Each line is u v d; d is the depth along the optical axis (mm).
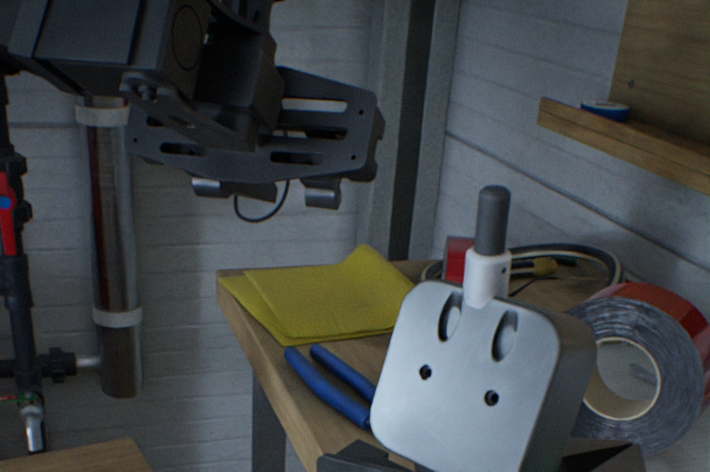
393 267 1027
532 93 1275
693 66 921
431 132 1549
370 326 930
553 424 223
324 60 1495
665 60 960
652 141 858
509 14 1314
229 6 484
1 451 1685
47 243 1516
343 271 1061
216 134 442
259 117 446
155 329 1650
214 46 439
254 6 480
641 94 1003
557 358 211
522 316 216
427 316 231
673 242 1022
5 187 1202
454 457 229
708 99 905
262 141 500
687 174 817
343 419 763
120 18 394
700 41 907
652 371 881
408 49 1520
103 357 1555
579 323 227
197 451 1808
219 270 1067
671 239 1025
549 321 212
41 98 1402
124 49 392
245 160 506
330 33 1476
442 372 230
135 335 1544
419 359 233
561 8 1185
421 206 1613
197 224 1573
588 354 225
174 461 1804
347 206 1636
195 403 1751
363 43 1499
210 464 1833
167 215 1551
